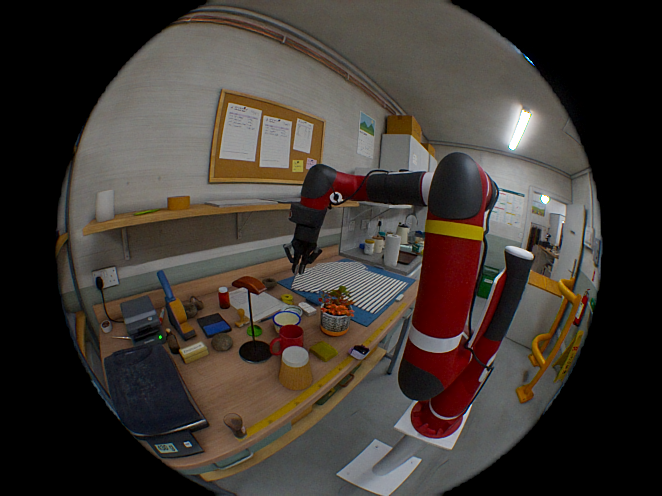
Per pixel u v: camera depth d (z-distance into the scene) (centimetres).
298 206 60.1
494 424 80.2
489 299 32.1
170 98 58.9
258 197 115.1
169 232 79.5
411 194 50.9
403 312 103.1
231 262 110.6
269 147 110.1
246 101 89.4
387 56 115.6
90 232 34.6
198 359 56.8
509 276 34.7
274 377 57.3
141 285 70.7
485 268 301.0
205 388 46.2
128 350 37.8
